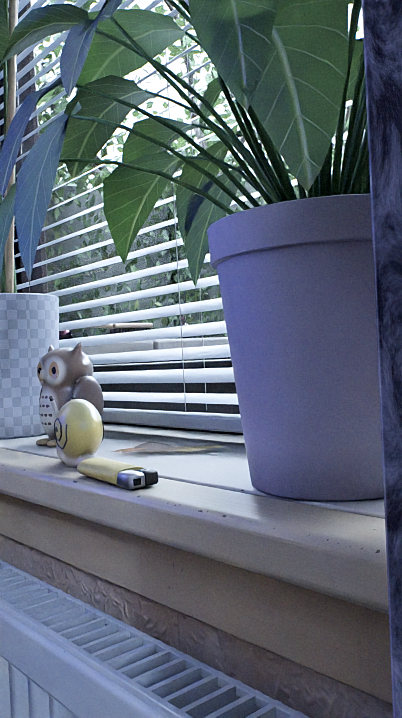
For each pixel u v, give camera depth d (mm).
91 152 608
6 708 500
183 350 654
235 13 305
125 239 664
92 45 563
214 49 317
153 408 774
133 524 397
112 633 443
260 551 313
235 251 356
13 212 502
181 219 611
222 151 563
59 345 837
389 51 112
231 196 396
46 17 464
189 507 358
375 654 303
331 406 341
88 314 2283
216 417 598
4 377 730
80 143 593
